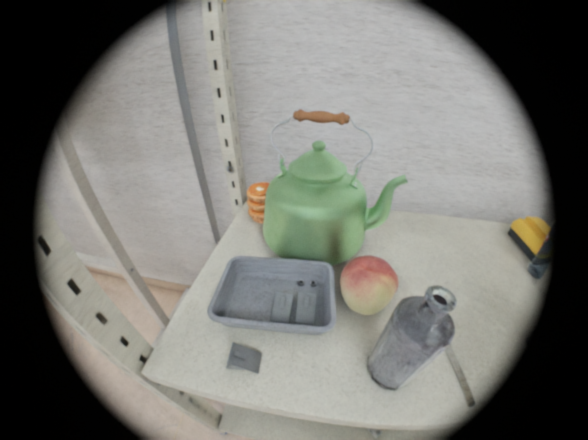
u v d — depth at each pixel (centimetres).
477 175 49.6
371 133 48.7
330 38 39.0
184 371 26.1
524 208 51.6
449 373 25.5
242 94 48.0
